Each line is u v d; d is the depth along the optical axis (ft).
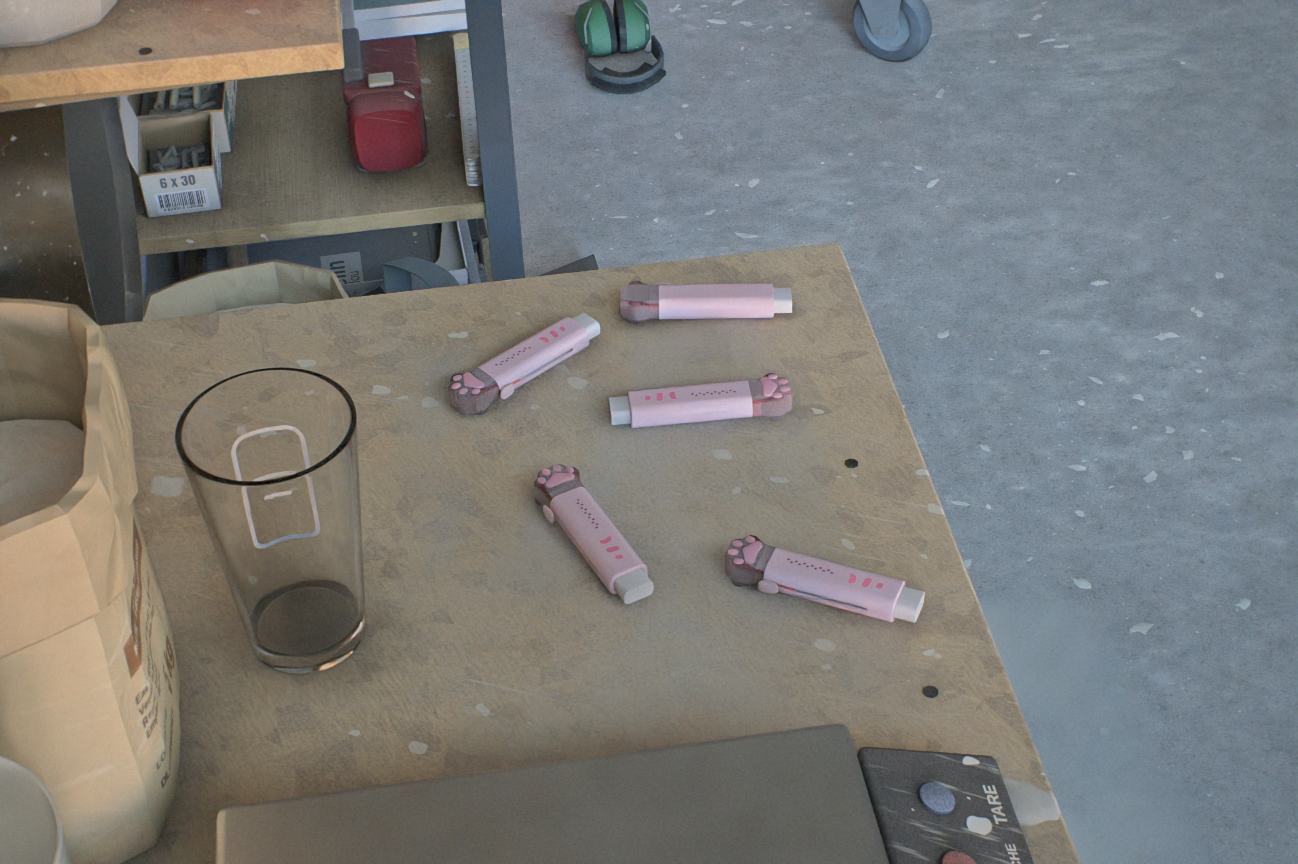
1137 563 7.285
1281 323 8.316
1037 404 7.973
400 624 3.548
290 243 7.601
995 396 8.018
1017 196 9.072
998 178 9.185
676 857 2.899
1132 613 7.098
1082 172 9.201
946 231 8.884
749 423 3.932
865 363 4.062
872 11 9.803
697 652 3.472
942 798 3.058
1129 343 8.247
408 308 4.247
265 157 6.427
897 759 3.107
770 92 9.810
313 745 3.343
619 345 4.130
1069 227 8.878
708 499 3.769
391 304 4.260
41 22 3.914
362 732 3.361
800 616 3.533
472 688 3.428
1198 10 10.276
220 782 3.290
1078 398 7.993
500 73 5.900
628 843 2.921
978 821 3.051
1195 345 8.224
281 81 6.780
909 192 9.122
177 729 3.287
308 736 3.358
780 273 4.302
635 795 2.987
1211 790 6.496
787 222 8.973
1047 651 6.969
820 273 4.298
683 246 8.858
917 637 3.487
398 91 6.140
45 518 2.678
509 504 3.775
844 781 2.995
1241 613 7.083
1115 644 6.988
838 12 10.380
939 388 8.066
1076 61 9.939
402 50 6.297
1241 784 6.512
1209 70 9.834
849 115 9.630
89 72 3.889
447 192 6.246
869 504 3.746
